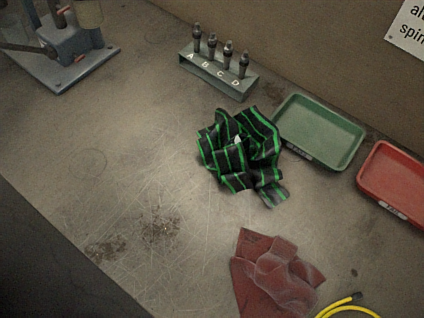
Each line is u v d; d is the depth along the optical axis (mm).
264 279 594
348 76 816
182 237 697
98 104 864
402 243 718
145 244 685
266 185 760
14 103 851
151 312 621
